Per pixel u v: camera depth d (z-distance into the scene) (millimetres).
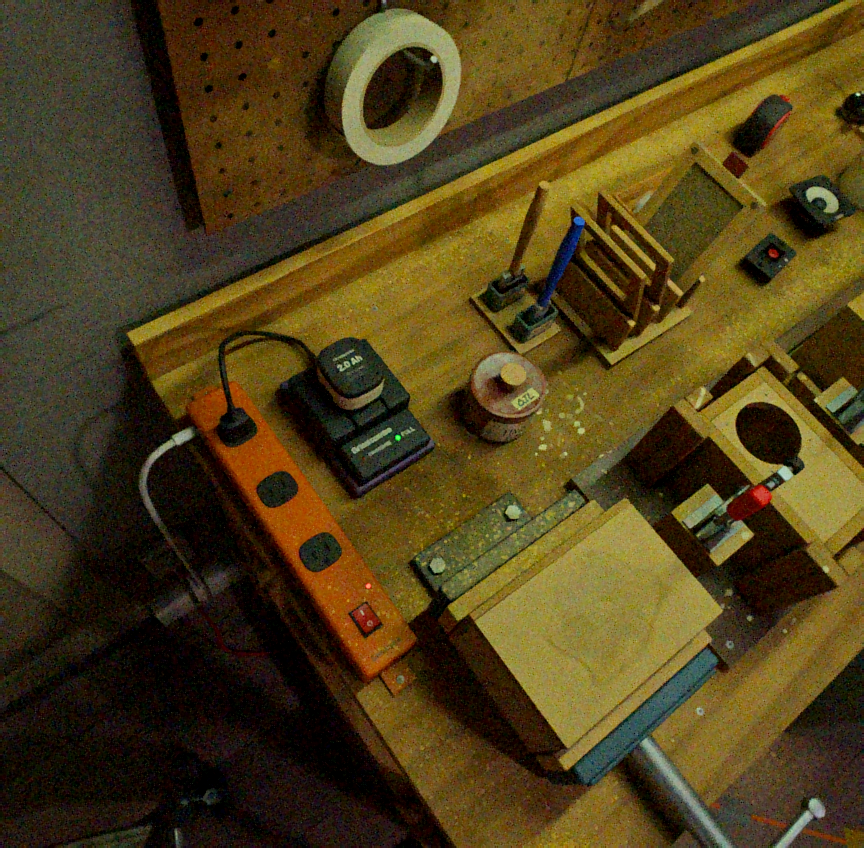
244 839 1300
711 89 981
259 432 670
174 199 590
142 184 557
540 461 734
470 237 854
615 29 735
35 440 727
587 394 777
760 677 665
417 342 779
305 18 496
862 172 933
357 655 594
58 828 1270
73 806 1287
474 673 595
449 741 607
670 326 818
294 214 698
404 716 611
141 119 510
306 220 717
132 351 711
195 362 734
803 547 589
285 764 1364
